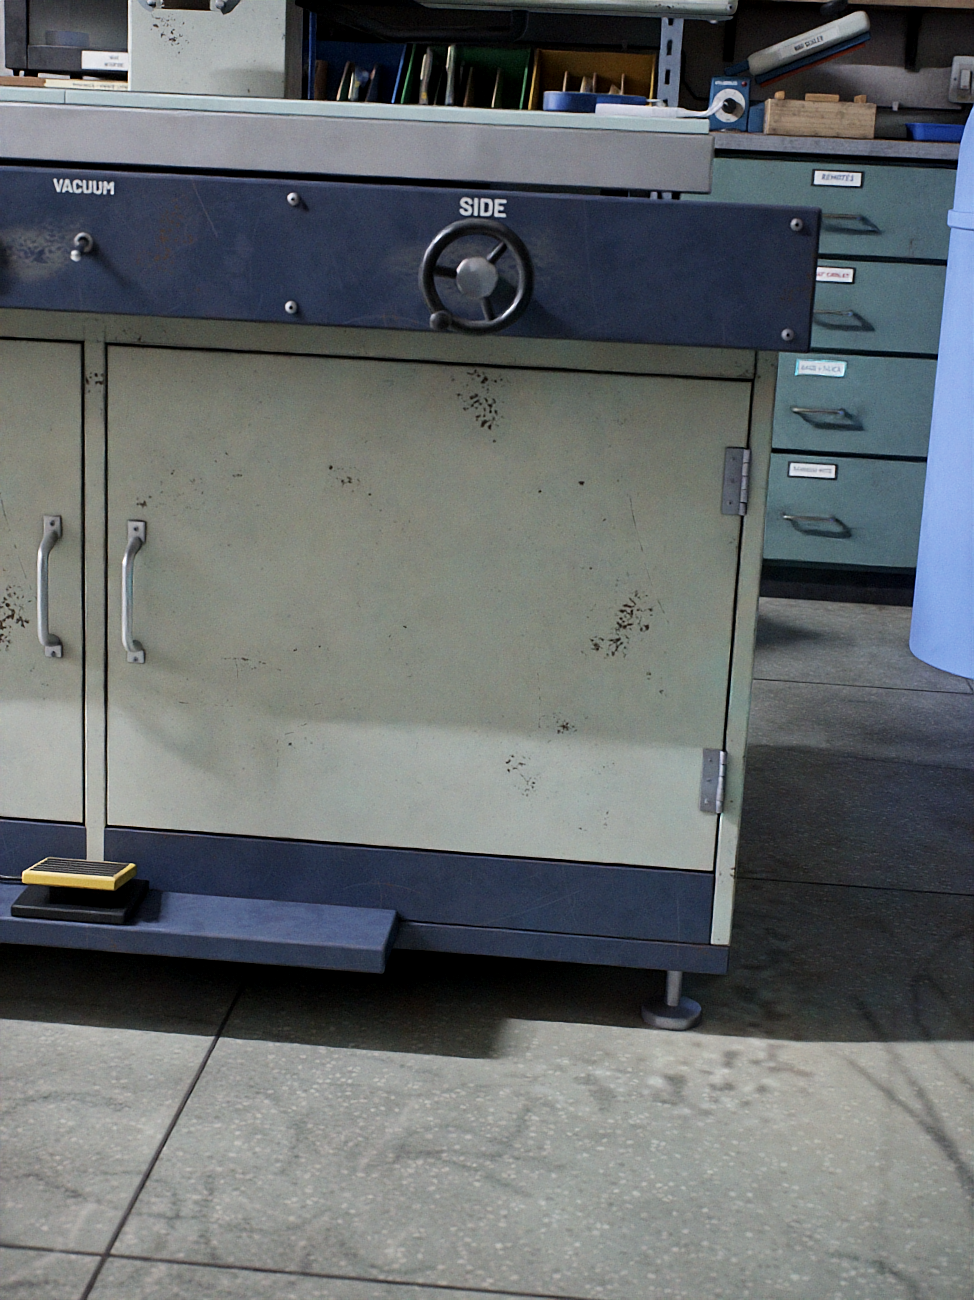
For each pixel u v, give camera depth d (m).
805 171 3.591
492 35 2.151
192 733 1.903
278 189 1.674
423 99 3.761
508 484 1.817
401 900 1.924
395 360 1.806
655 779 1.871
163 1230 1.559
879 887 2.353
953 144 3.541
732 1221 1.611
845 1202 1.648
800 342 1.664
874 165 3.579
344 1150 1.694
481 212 1.663
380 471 1.826
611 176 1.663
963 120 4.015
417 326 1.691
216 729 1.900
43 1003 1.945
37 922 1.860
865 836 2.528
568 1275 1.524
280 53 2.174
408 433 1.815
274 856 1.925
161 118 1.686
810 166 3.588
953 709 3.124
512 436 1.807
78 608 1.884
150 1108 1.749
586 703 1.860
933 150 3.547
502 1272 1.524
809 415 3.693
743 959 2.129
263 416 1.824
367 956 1.837
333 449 1.825
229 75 2.185
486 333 1.654
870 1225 1.615
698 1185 1.664
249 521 1.848
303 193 1.673
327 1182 1.641
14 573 1.882
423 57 3.905
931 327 3.635
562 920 1.913
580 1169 1.681
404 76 3.821
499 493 1.820
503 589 1.841
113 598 1.878
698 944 1.908
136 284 1.705
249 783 1.910
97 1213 1.579
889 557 3.742
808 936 2.200
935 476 3.352
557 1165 1.686
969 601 3.288
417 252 1.676
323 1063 1.848
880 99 4.020
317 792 1.905
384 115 1.671
